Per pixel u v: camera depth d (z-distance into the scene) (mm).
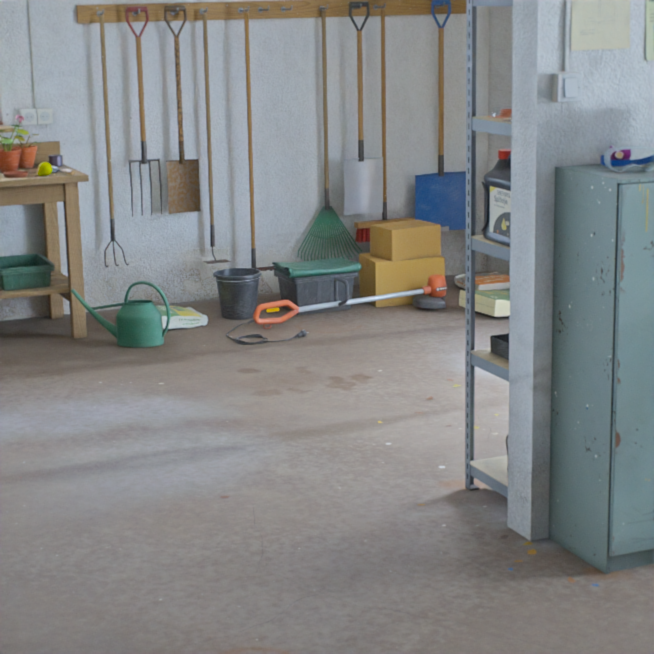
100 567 4613
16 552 4750
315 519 4997
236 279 7973
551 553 4661
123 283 8374
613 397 4352
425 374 6846
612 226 4256
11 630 4167
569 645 4009
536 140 4472
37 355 7340
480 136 9090
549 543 4744
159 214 8374
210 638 4092
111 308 8376
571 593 4351
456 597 4338
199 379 6830
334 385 6684
